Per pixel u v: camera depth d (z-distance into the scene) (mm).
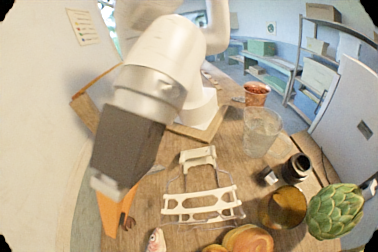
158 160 337
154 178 296
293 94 1423
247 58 2281
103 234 183
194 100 334
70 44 202
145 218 218
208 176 269
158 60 78
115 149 78
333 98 267
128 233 189
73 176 190
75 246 94
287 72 1161
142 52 76
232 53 3003
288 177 184
